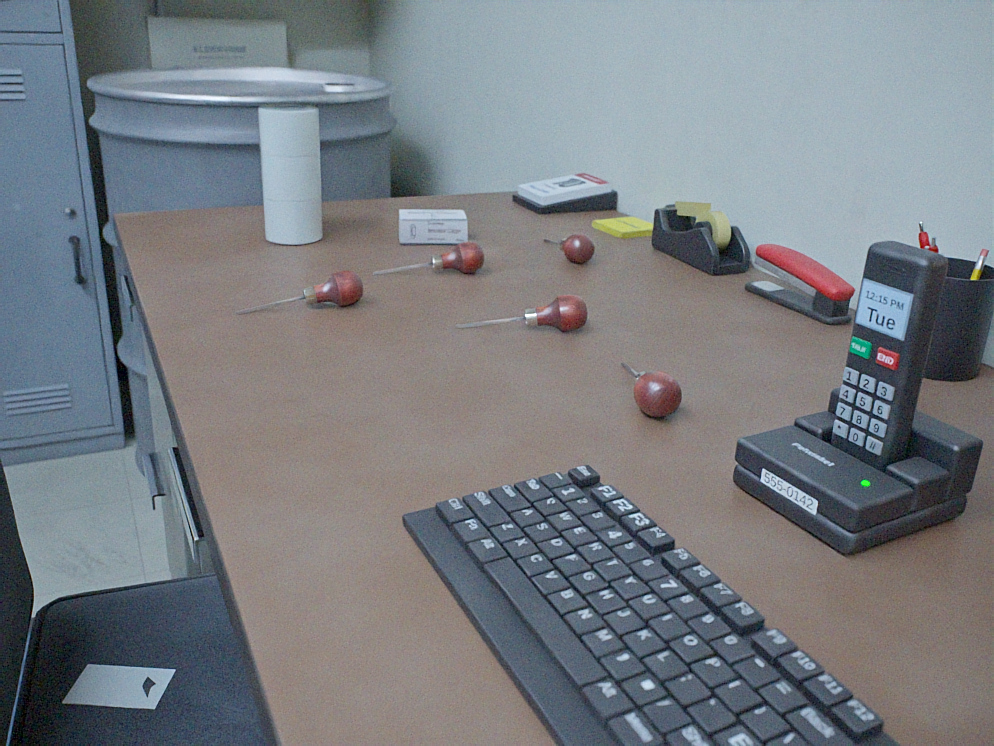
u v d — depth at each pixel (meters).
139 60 2.387
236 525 0.611
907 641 0.525
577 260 1.207
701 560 0.593
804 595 0.562
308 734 0.444
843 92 1.066
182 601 0.977
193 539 0.705
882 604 0.556
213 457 0.696
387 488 0.662
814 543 0.616
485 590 0.539
